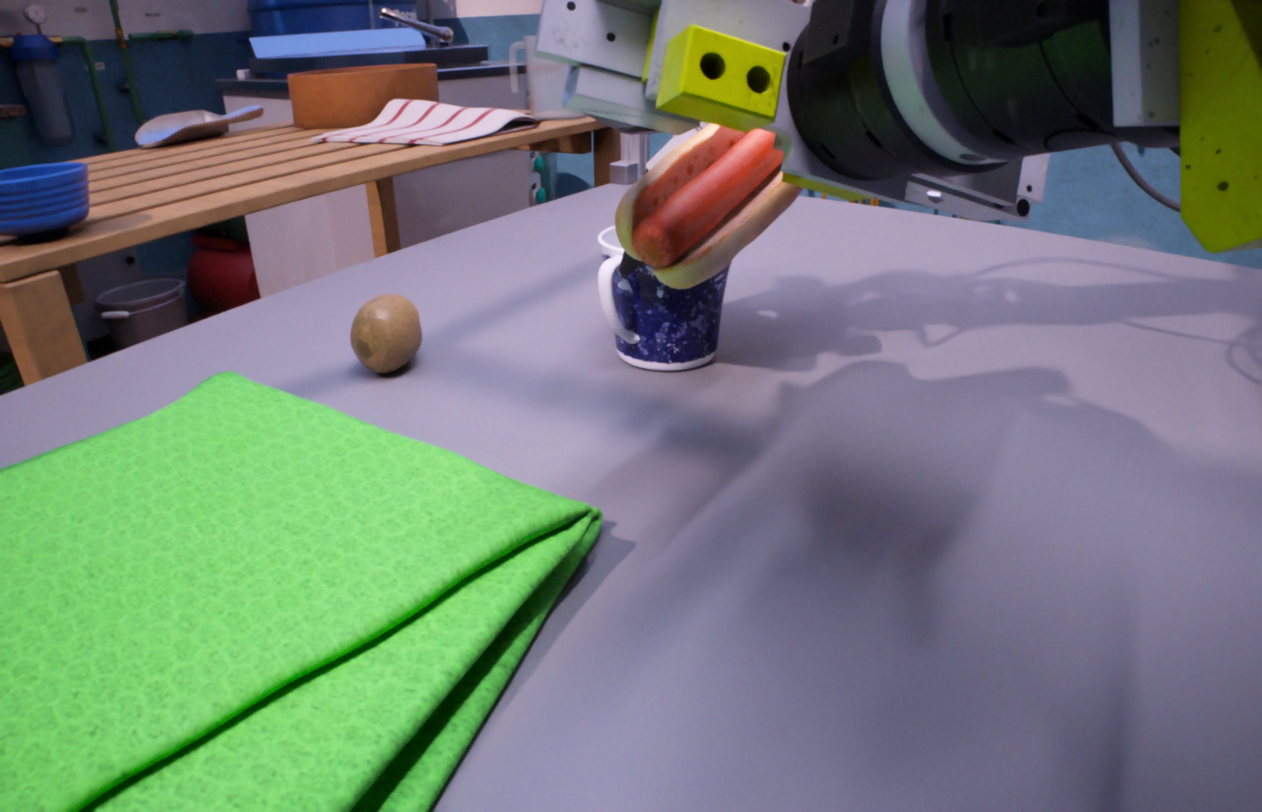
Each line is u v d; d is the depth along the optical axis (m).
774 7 0.228
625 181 1.032
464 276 0.675
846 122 0.214
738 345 0.533
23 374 0.563
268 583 0.261
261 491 0.322
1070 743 0.238
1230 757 0.230
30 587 0.257
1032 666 0.269
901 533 0.342
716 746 0.242
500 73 1.671
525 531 0.285
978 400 0.460
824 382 0.481
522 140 1.001
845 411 0.446
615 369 0.497
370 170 0.796
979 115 0.171
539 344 0.535
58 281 0.544
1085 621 0.289
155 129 1.085
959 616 0.294
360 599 0.254
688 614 0.297
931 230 0.833
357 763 0.203
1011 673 0.267
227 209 0.662
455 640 0.247
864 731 0.246
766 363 0.506
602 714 0.254
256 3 2.465
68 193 0.551
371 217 1.504
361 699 0.227
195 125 1.075
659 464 0.395
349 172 0.774
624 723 0.251
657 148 2.753
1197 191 0.128
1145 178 2.047
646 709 0.256
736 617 0.296
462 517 0.296
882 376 0.489
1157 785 0.222
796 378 0.486
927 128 0.188
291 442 0.356
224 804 0.193
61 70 2.225
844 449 0.408
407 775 0.222
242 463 0.342
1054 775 0.228
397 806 0.211
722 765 0.236
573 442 0.415
